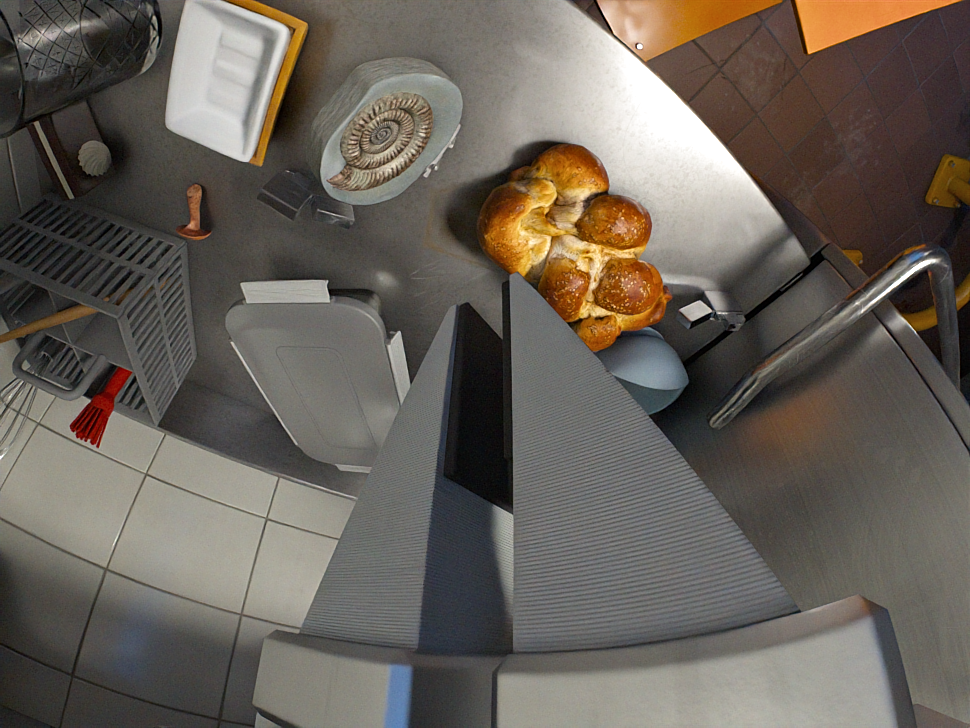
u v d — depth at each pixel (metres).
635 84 0.250
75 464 0.387
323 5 0.208
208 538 0.460
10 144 0.220
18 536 0.287
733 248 0.355
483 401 0.058
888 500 0.220
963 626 0.127
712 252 0.362
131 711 0.267
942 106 0.711
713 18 0.738
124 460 0.439
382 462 0.052
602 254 0.318
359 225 0.355
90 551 0.345
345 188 0.239
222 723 0.323
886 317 0.267
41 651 0.236
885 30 0.615
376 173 0.249
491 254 0.322
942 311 0.258
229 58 0.213
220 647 0.383
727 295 0.393
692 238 0.352
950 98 0.678
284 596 0.476
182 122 0.229
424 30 0.227
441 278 0.403
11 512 0.293
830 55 0.734
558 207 0.293
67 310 0.282
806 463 0.302
